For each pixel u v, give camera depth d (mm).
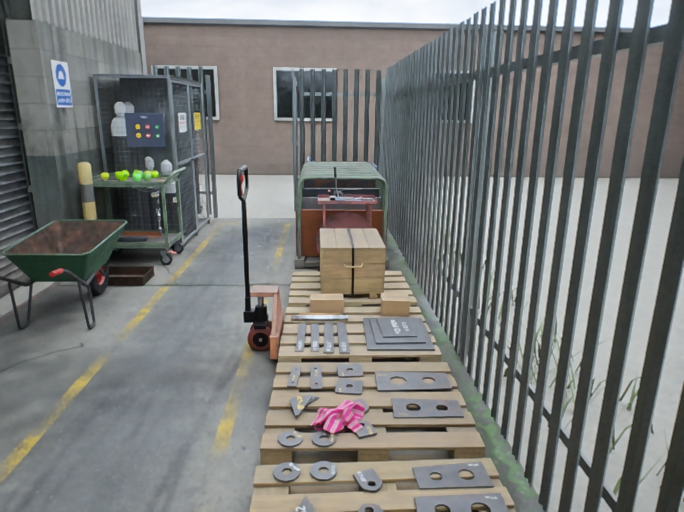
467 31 3087
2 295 4362
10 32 4343
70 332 3703
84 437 2530
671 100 1280
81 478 2251
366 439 2330
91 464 2340
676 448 1274
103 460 2368
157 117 5447
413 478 2090
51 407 2778
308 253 5351
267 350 3470
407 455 2404
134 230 5713
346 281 4017
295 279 4510
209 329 3786
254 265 5349
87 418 2685
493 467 2159
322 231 4449
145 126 5462
